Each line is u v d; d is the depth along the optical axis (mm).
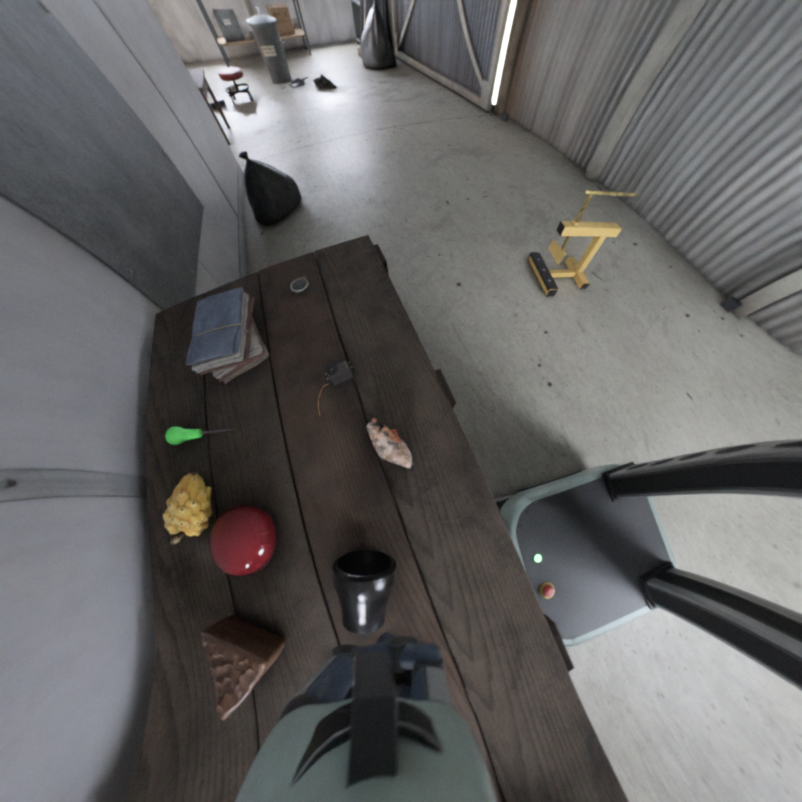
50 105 522
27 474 297
